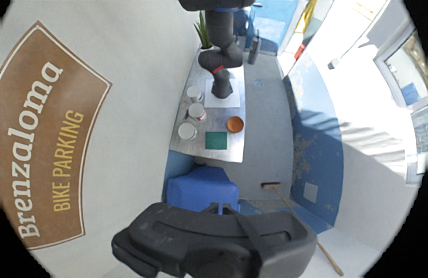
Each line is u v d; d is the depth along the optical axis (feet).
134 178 1.135
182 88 2.732
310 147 2.735
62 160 0.272
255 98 5.295
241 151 1.936
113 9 0.482
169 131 2.246
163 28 1.416
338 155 1.378
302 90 3.552
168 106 2.121
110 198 0.658
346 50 0.968
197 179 1.966
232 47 1.152
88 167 0.513
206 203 1.548
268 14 3.609
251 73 5.999
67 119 0.361
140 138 1.338
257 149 4.294
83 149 0.492
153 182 1.589
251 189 3.616
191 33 2.686
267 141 4.335
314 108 2.767
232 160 1.898
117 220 0.615
